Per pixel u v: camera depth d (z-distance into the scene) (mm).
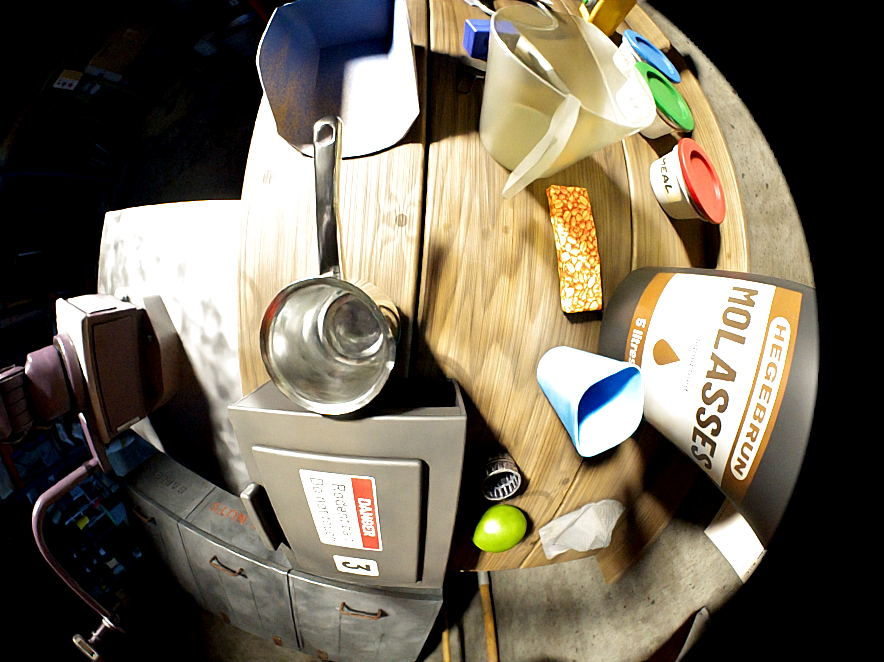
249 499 197
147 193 1139
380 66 178
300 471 192
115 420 268
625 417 150
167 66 805
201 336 359
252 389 289
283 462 193
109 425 257
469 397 253
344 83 189
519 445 258
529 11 107
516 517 239
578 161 179
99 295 294
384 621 517
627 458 240
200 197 1102
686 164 90
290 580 558
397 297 241
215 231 316
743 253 84
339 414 186
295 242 242
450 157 202
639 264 191
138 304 317
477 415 256
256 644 556
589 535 233
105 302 264
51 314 979
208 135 1004
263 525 206
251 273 256
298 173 224
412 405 258
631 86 95
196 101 942
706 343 79
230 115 962
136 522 658
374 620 523
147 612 435
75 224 1312
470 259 223
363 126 202
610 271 201
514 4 106
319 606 545
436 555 211
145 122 998
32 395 125
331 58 179
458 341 242
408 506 186
